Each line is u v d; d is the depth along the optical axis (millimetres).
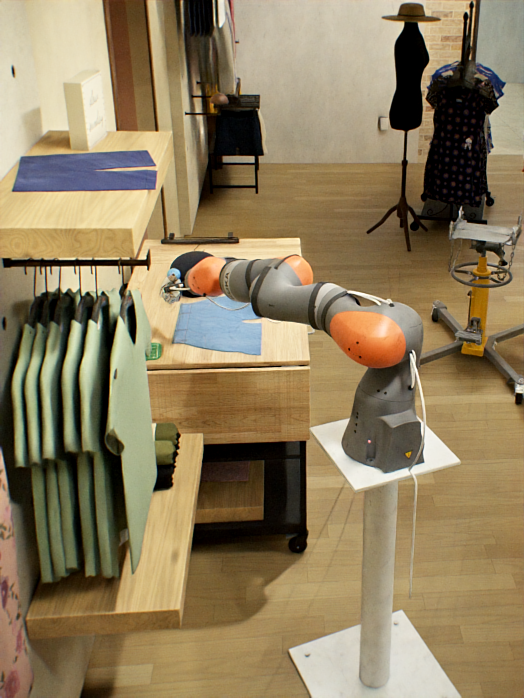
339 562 3438
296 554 3473
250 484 3529
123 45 4988
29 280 2235
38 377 1880
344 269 6137
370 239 6692
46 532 2026
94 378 1932
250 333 3234
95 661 2984
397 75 6094
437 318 5438
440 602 3262
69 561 2078
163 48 5702
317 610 3209
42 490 2007
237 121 6837
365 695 2867
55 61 2886
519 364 4944
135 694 2867
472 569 3425
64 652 2547
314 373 4785
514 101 11426
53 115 2838
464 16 6158
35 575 2256
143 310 2289
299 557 3458
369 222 7043
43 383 1848
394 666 2975
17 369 1849
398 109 6140
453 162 6492
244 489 3499
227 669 2962
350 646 3046
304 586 3316
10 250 1744
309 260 6271
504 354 5048
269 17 7948
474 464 4056
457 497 3829
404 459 2425
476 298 4833
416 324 2363
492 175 8340
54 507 2012
